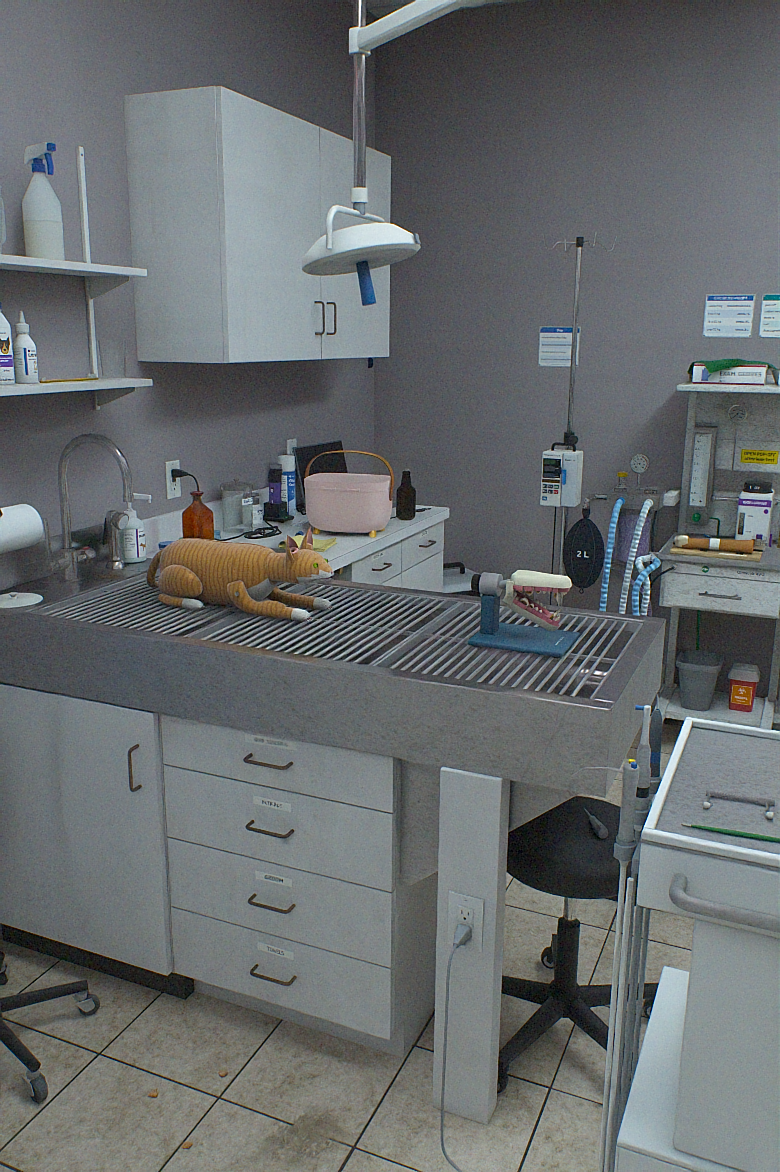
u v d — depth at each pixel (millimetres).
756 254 3581
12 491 2431
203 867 2159
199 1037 2206
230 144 2590
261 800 2050
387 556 3299
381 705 1857
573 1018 2161
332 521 3173
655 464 3894
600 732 1692
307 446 3649
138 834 2188
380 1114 1993
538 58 3732
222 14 3009
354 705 1882
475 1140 1930
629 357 3842
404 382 4244
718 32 3472
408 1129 1956
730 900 1168
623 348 3844
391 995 2034
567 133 3750
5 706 2268
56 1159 1878
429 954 2234
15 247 2355
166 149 2626
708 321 3695
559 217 3831
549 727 1728
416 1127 1961
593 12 3620
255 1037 2208
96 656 2120
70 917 2339
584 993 2203
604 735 1690
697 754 1444
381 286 3541
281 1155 1891
